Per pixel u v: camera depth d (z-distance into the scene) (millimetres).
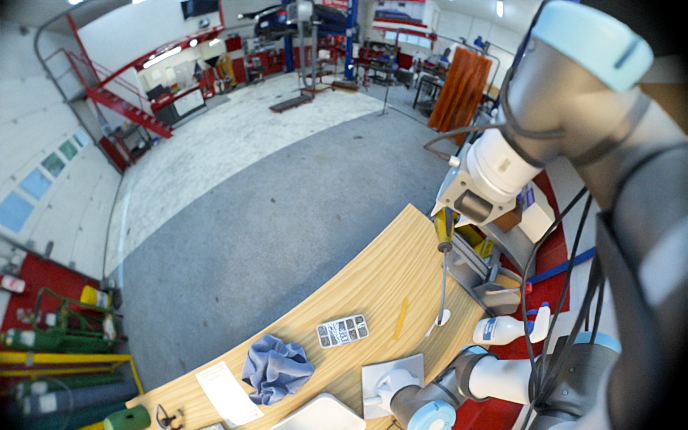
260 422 182
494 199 109
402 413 134
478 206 134
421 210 1681
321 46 6093
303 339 355
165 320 893
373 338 354
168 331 838
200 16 1639
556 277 174
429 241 519
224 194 1788
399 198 1772
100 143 1408
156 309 928
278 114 2985
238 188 1840
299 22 1918
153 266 1186
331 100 3417
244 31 3673
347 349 339
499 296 295
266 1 3059
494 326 249
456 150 2466
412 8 3367
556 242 233
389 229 549
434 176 2006
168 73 2892
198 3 1292
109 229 1350
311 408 227
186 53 2920
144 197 1775
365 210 1677
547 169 422
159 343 733
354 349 338
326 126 2643
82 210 797
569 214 201
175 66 2798
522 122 51
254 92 4156
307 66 6490
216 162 2150
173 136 2937
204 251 1369
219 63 4079
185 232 1473
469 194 138
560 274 163
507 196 96
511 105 55
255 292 1197
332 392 262
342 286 444
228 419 167
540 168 57
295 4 1530
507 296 268
